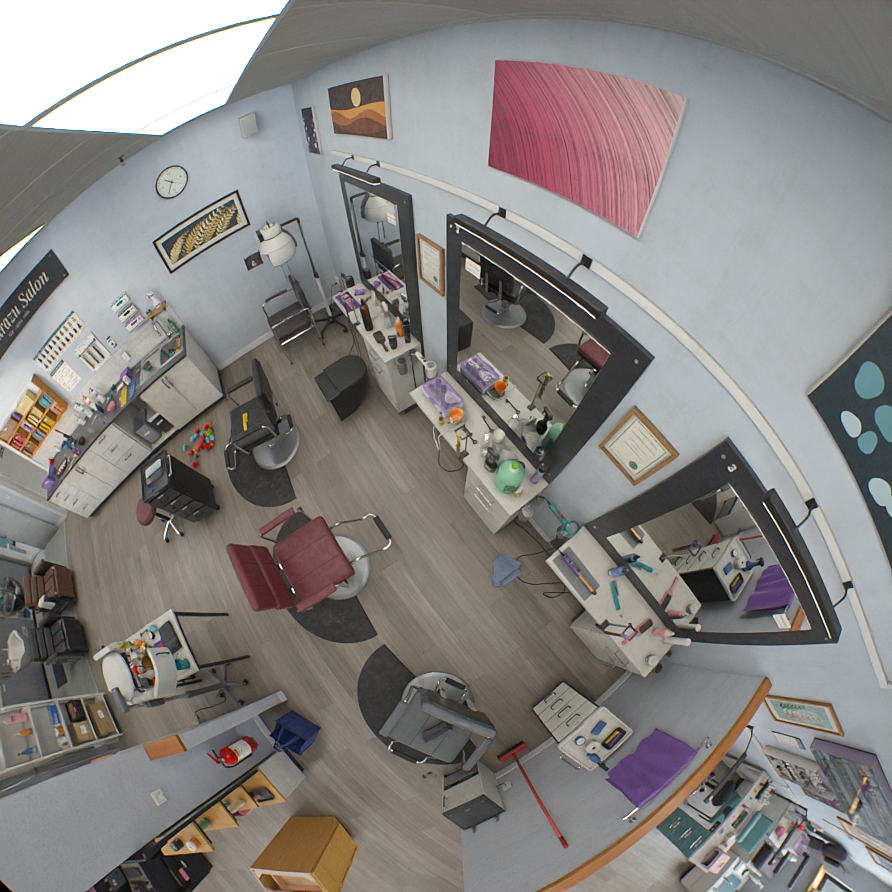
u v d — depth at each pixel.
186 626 2.011
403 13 0.286
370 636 2.195
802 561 0.458
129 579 2.100
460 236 1.263
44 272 0.792
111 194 0.970
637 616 1.529
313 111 1.411
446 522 2.664
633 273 0.751
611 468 1.354
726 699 0.860
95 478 2.152
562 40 0.317
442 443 3.003
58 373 1.462
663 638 1.430
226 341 3.224
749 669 0.858
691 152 0.366
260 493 2.715
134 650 1.199
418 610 2.317
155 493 1.823
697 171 0.392
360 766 1.580
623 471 1.253
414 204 1.411
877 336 0.182
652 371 0.894
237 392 3.269
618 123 0.433
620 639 1.470
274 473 2.815
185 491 2.110
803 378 0.427
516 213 0.957
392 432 3.049
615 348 0.952
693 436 0.862
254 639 2.079
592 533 1.769
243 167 1.809
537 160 0.705
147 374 2.305
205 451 2.906
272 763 1.272
